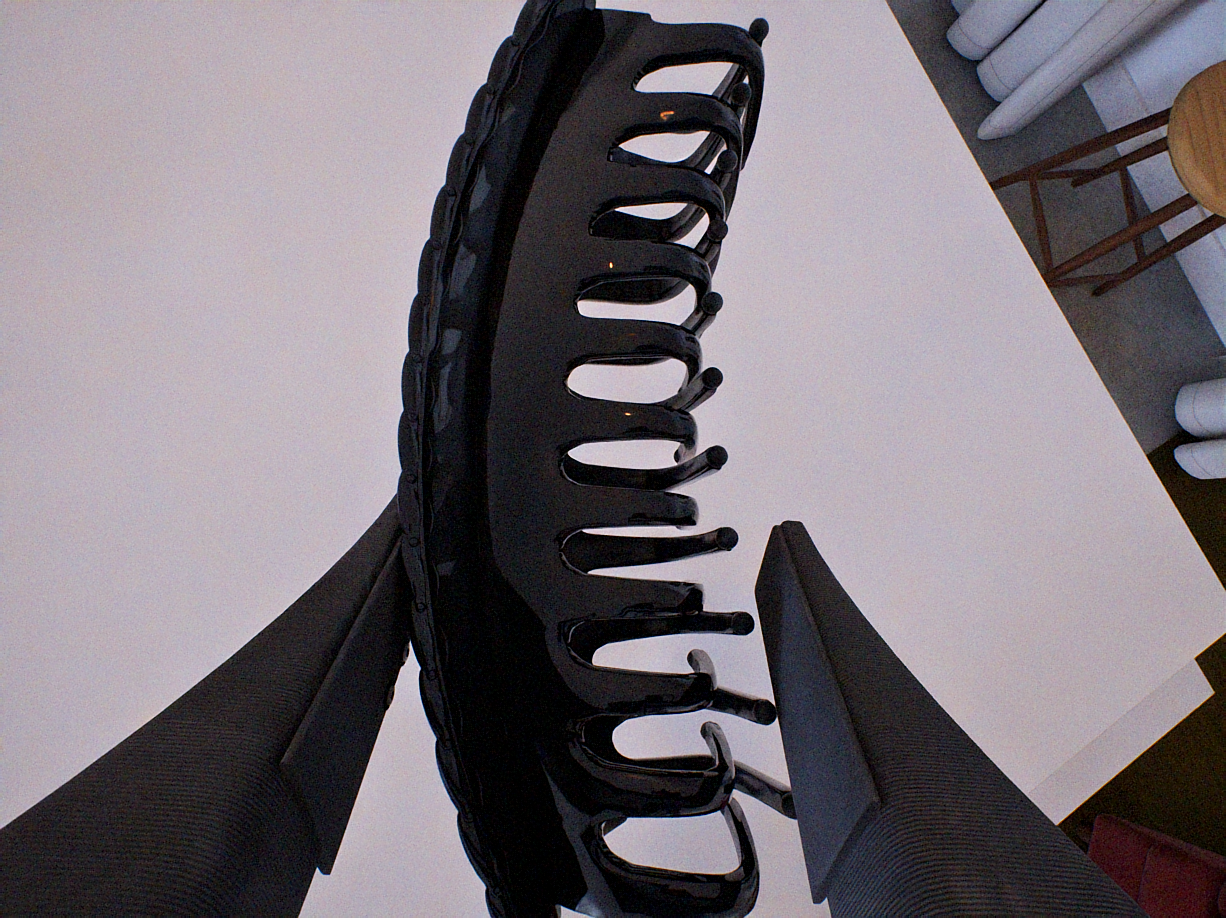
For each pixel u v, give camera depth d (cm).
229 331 36.4
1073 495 45.3
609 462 39.6
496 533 8.6
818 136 44.2
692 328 9.8
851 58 45.1
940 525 43.3
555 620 8.2
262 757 5.4
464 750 7.7
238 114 37.6
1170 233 161.0
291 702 5.9
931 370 44.2
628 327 8.7
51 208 35.4
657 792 7.7
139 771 5.2
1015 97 137.7
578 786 7.9
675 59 9.6
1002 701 42.9
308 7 38.8
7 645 33.3
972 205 45.9
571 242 9.1
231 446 35.9
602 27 10.0
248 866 5.1
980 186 46.1
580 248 9.0
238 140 37.4
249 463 36.0
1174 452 151.7
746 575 40.6
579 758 8.0
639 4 42.6
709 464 8.8
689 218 10.9
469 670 8.2
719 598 40.1
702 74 43.0
